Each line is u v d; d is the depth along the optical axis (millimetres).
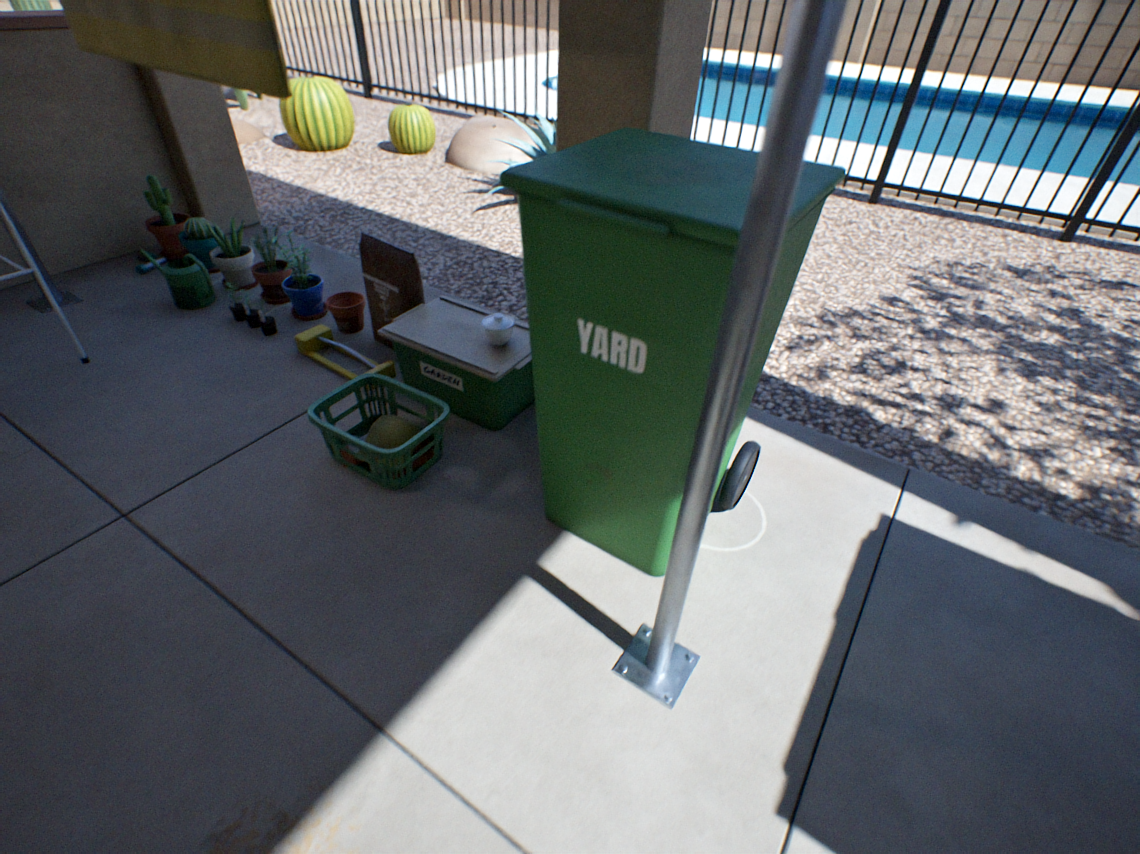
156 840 1017
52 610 1347
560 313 1155
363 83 5615
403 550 1506
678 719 1199
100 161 2589
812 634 1359
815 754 1161
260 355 2180
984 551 1570
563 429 1346
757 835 1049
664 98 1475
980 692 1268
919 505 1693
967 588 1476
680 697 1234
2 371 2047
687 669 1277
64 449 1756
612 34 1405
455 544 1526
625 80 1441
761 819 1068
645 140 1236
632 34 1380
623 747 1153
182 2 1070
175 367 2101
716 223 875
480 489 1683
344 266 2794
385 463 1705
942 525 1637
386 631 1328
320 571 1448
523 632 1337
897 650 1337
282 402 1966
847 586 1467
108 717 1170
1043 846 1056
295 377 2079
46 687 1213
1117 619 1424
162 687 1218
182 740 1140
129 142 2648
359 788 1084
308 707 1194
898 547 1570
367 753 1130
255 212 3111
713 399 830
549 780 1104
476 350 1802
